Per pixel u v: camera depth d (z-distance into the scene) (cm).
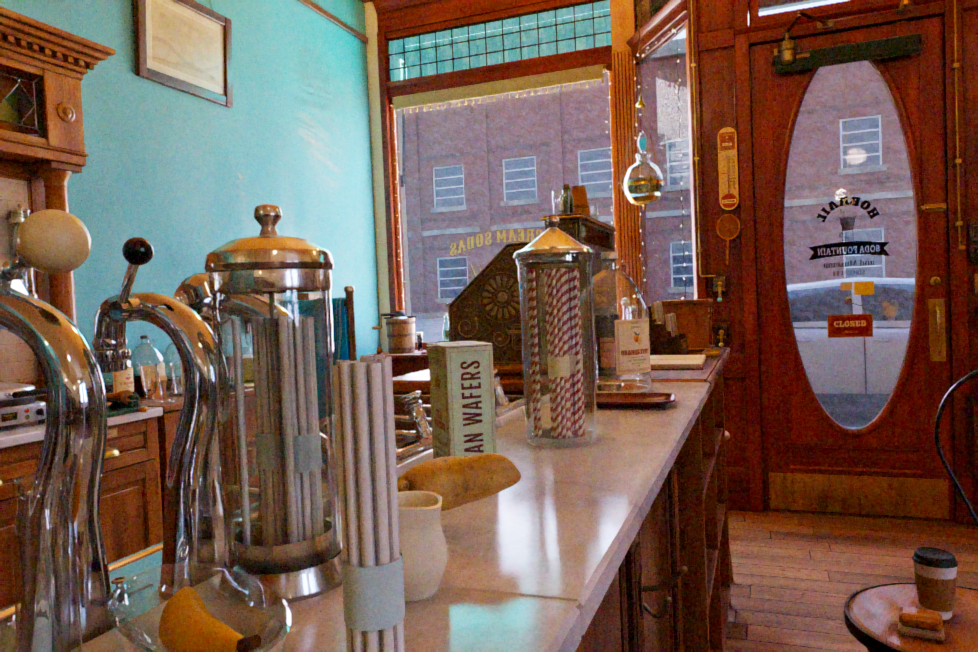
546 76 543.6
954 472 398.0
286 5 496.5
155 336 380.8
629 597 126.3
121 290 63.6
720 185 430.3
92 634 52.3
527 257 112.5
